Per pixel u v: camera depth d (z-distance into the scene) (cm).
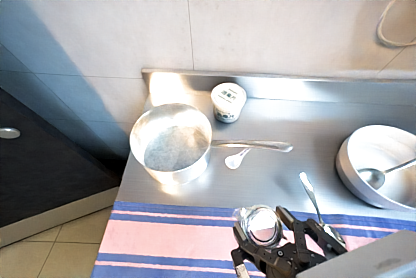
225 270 44.1
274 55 57.5
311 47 54.6
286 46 54.8
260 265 25.2
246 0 45.3
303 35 51.7
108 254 45.6
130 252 45.9
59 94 79.7
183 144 60.5
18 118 52.5
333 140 62.1
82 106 85.9
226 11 47.7
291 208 51.3
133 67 64.9
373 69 59.9
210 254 45.7
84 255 118.1
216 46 56.2
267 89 67.0
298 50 55.6
